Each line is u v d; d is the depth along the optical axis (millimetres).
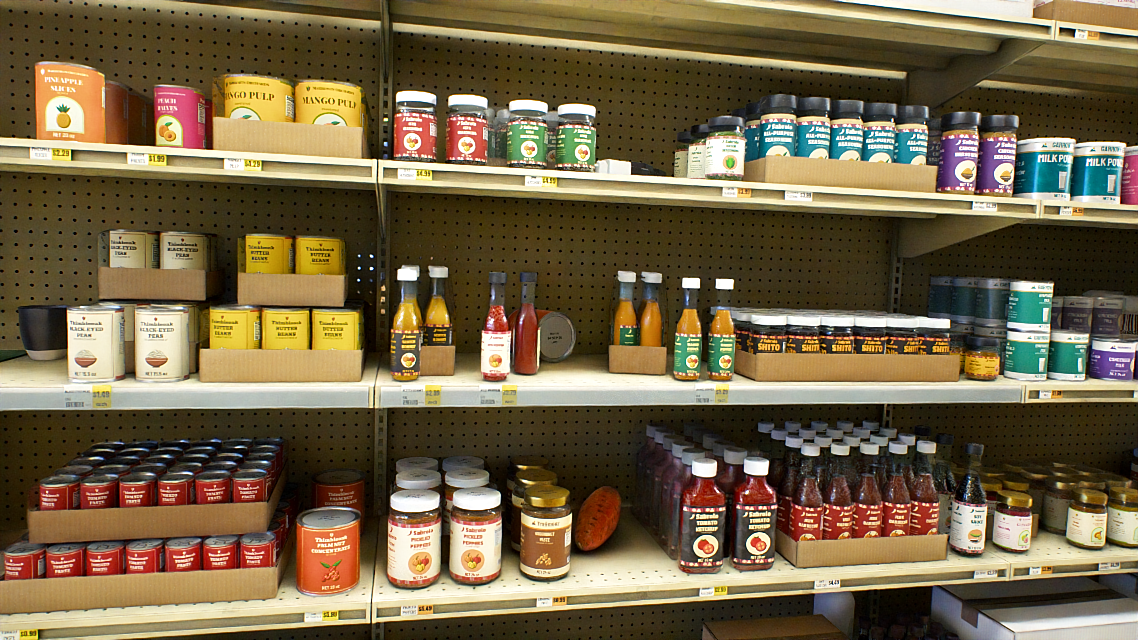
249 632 1642
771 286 1831
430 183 1220
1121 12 1503
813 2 1341
